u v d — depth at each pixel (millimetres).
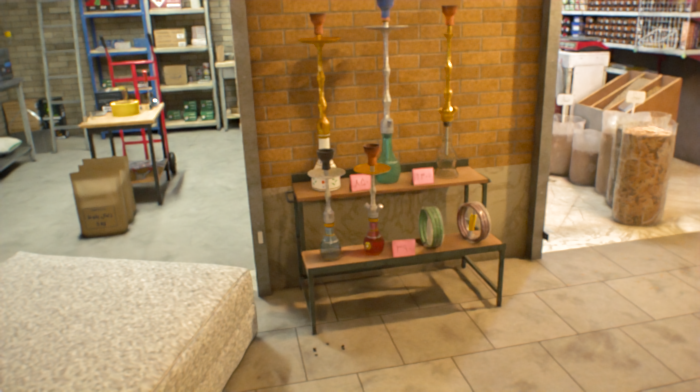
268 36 2490
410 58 2671
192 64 6807
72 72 6521
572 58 4617
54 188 4662
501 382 2125
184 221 3846
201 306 2002
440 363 2251
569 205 3940
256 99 2566
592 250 3222
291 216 2787
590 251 3210
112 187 3565
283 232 2804
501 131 2905
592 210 3834
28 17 6232
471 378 2154
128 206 3778
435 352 2323
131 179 4149
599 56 4669
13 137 5754
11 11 6172
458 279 2933
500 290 2627
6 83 4896
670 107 4240
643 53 5294
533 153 2983
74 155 5742
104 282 2165
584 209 3857
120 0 6096
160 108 4386
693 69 4722
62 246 3483
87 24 6398
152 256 3308
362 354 2324
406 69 2684
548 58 2760
